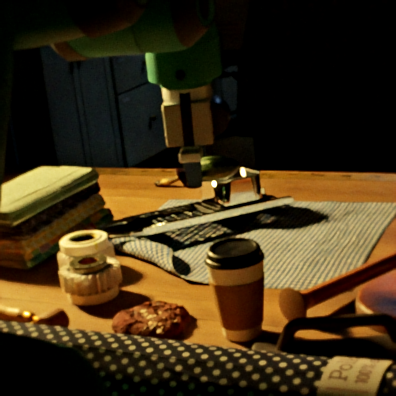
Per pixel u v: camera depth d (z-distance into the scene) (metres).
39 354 0.435
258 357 0.745
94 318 1.166
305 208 1.484
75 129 4.505
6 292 1.283
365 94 2.855
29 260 1.366
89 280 1.184
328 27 2.961
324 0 2.996
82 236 1.333
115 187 1.731
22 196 1.388
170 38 0.987
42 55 4.243
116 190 1.711
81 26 0.605
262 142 3.815
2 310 1.169
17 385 0.417
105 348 0.797
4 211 1.325
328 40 2.947
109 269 1.209
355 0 2.947
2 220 1.329
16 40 0.620
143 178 1.768
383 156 3.601
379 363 0.708
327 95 2.911
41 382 0.419
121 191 1.701
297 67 2.956
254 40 3.066
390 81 2.819
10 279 1.331
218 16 3.158
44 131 4.328
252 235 1.393
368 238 1.323
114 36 0.995
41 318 1.113
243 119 3.042
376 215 1.412
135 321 1.101
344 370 0.704
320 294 1.092
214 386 0.734
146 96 5.074
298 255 1.292
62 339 0.821
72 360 0.443
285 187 1.608
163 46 1.000
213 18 1.038
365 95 2.855
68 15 0.599
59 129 4.389
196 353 0.766
